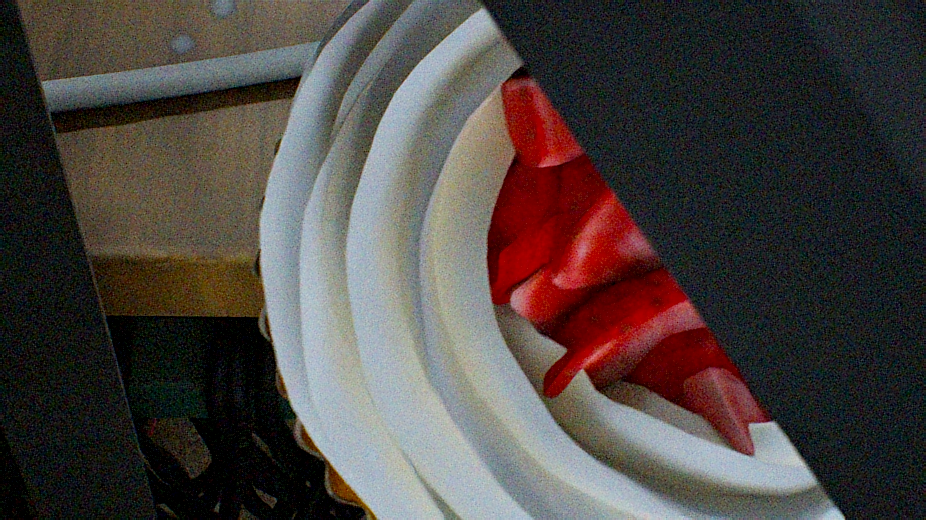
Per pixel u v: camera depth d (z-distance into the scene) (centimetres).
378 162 11.3
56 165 23.8
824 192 5.9
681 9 5.9
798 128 5.8
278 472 48.6
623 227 11.2
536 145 11.3
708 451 10.6
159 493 50.0
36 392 29.8
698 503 10.7
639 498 10.6
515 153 11.6
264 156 37.0
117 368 29.3
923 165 5.4
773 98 5.8
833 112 5.5
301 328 11.9
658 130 6.7
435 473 11.3
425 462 11.2
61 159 23.9
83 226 36.0
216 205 36.3
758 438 11.1
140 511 34.8
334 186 11.7
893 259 5.8
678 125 6.5
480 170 11.6
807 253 6.3
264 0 39.4
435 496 11.3
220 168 36.8
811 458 7.6
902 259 5.8
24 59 21.8
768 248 6.6
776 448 11.1
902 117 5.4
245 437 46.8
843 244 6.1
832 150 5.7
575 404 11.1
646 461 10.9
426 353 10.9
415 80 11.4
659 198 7.1
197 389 46.2
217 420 45.7
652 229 7.3
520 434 11.1
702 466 10.7
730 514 10.7
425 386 11.3
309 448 12.7
